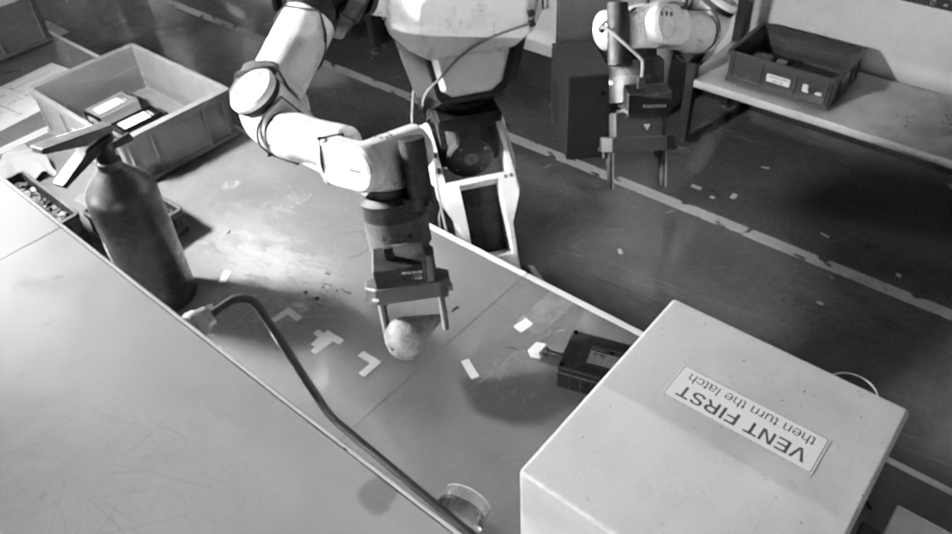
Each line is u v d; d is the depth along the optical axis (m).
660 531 0.672
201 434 0.457
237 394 0.479
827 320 2.274
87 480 0.435
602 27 1.138
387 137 0.995
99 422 0.467
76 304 0.550
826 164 2.884
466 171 1.578
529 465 0.731
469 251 1.360
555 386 1.119
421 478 1.012
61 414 0.473
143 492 0.428
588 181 2.869
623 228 2.648
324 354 1.188
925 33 2.614
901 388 2.069
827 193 2.747
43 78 1.964
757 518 0.677
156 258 1.197
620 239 2.604
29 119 1.805
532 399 1.103
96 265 0.582
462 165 1.564
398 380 1.142
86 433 0.461
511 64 1.399
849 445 0.730
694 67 2.785
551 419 1.075
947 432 1.954
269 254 1.379
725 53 2.965
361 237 1.404
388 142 0.989
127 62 1.816
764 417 0.759
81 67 1.735
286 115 1.101
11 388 0.491
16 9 2.042
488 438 1.055
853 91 2.703
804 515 0.677
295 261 1.361
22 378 0.497
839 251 2.506
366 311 1.257
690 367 0.813
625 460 0.730
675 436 0.748
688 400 0.780
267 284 1.318
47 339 0.524
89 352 0.512
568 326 1.210
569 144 2.929
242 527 0.409
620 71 1.200
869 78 2.769
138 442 0.454
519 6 1.292
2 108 1.851
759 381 0.794
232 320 1.255
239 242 1.410
